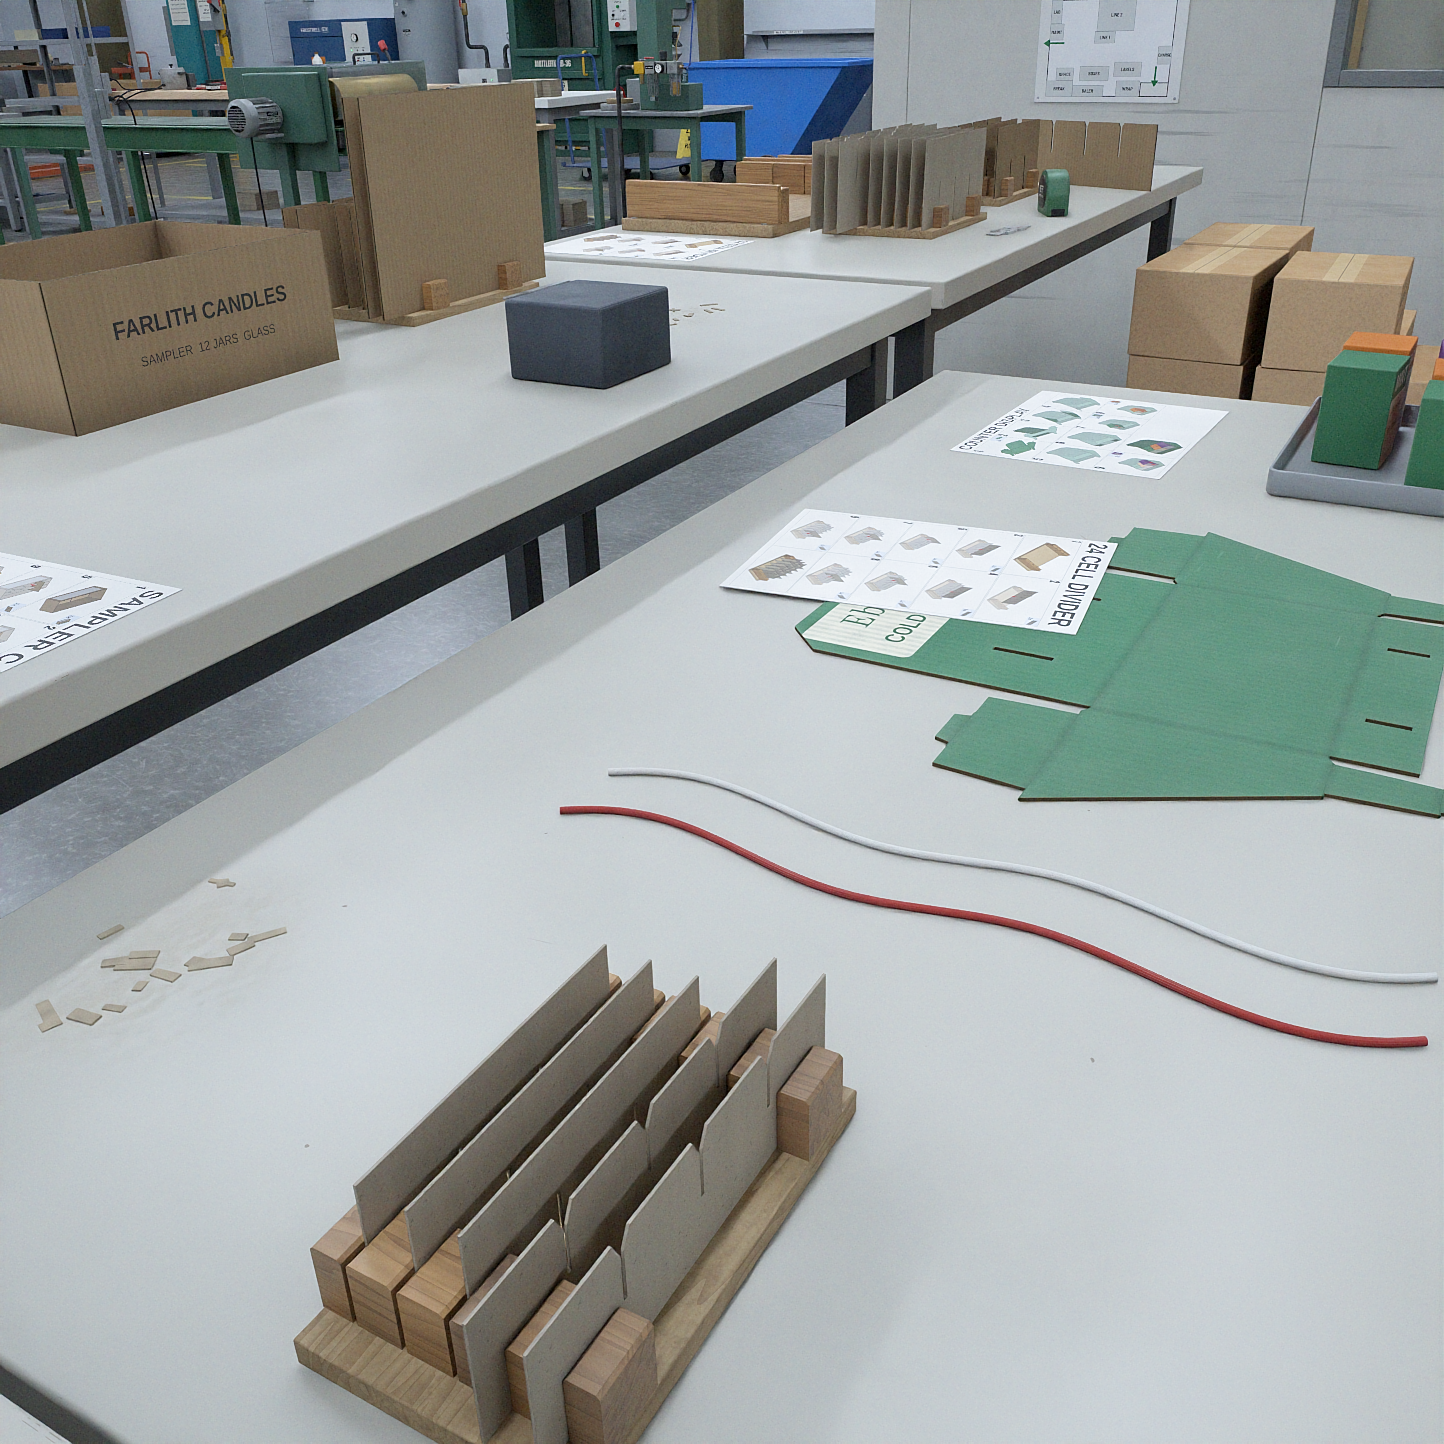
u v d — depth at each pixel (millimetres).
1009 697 897
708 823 766
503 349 1424
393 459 1073
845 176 2013
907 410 1548
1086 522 1198
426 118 1503
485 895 709
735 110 6835
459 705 907
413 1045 606
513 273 1674
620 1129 506
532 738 862
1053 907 687
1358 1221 505
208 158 9061
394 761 840
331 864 738
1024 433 1451
